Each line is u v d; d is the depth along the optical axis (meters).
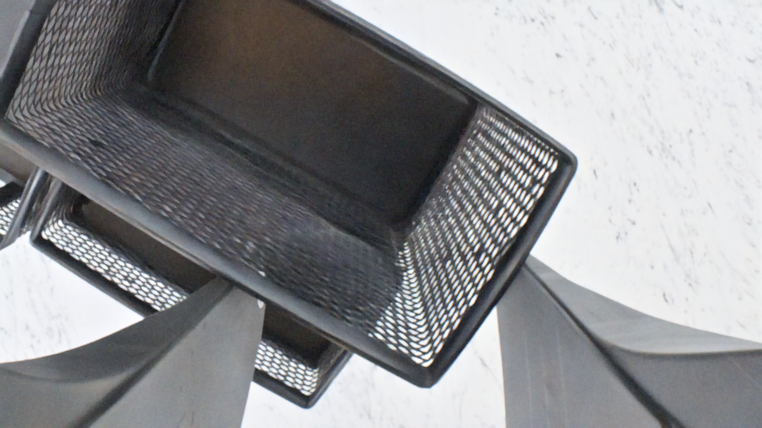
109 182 0.134
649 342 0.052
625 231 0.267
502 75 0.304
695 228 0.253
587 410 0.059
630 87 0.281
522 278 0.101
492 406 0.268
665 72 0.276
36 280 0.341
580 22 0.297
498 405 0.267
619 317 0.066
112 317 0.327
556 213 0.282
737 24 0.267
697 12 0.275
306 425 0.291
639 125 0.276
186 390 0.094
